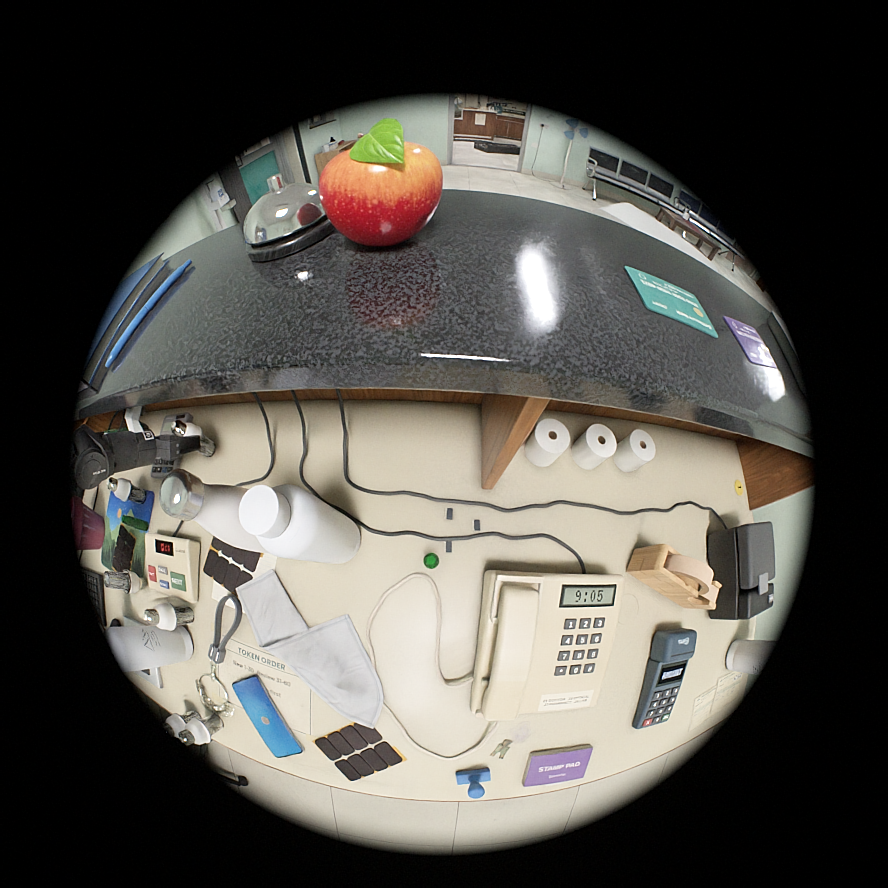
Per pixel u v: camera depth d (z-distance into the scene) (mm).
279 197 128
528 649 294
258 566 397
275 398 486
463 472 451
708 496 442
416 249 161
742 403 132
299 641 356
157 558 357
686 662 313
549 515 431
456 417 480
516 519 429
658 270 175
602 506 436
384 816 720
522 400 223
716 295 179
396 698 343
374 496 437
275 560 402
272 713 312
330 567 402
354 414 481
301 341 134
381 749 310
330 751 303
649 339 142
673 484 449
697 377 135
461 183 2383
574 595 339
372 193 107
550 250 167
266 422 427
